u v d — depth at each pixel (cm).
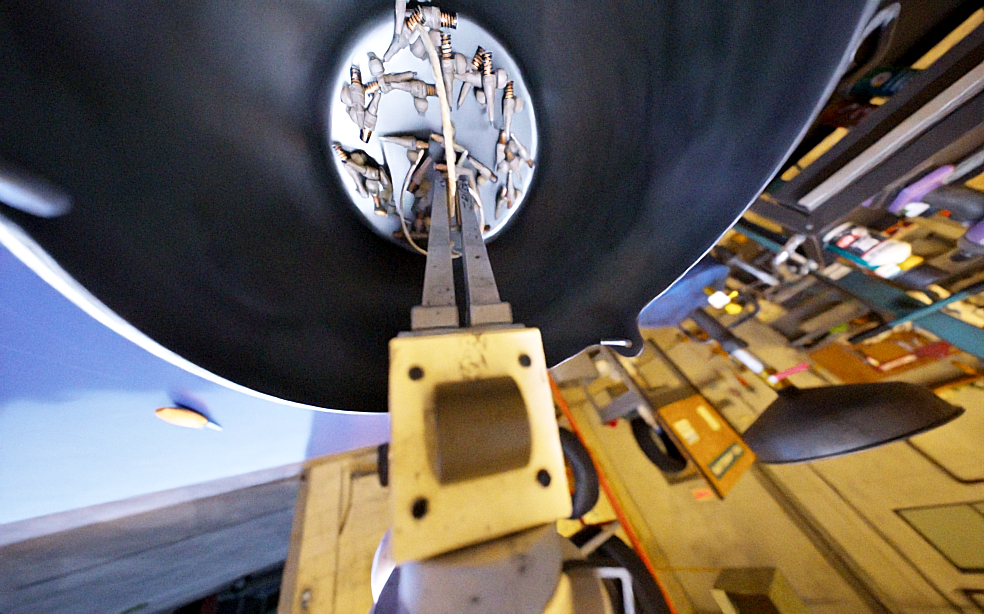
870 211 66.6
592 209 25.1
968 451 246.5
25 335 27.0
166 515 290.1
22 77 5.3
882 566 279.5
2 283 23.0
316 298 18.7
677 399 286.9
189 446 55.0
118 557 357.1
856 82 72.0
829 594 307.1
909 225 258.9
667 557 454.3
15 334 26.6
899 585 270.4
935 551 256.0
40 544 239.2
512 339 9.7
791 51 9.7
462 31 20.0
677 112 14.7
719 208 15.9
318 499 307.8
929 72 46.5
